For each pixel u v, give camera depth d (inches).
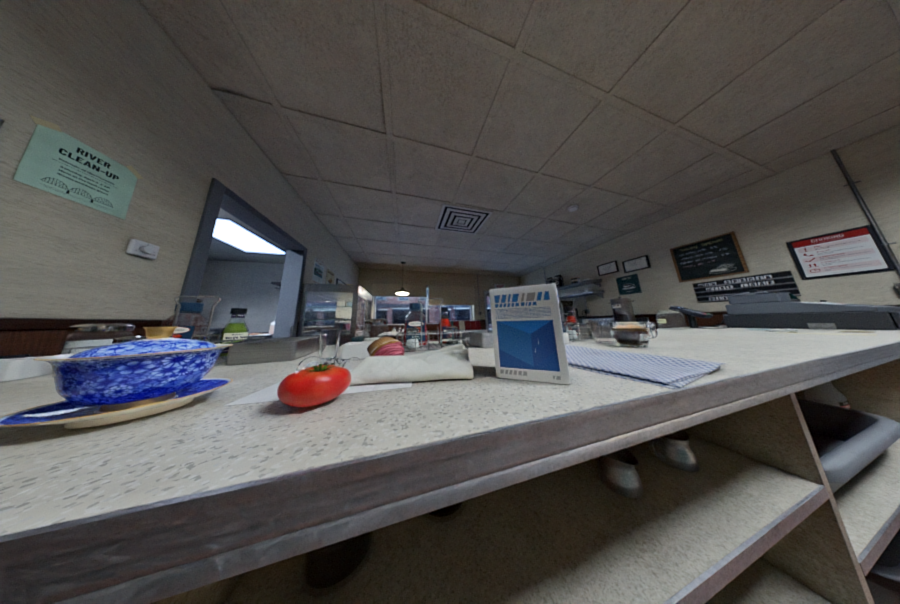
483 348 21.10
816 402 23.39
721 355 14.31
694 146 56.54
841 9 31.63
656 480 12.40
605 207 86.60
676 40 34.71
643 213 92.42
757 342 20.41
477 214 88.58
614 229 108.40
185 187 35.69
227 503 3.47
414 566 8.34
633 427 6.60
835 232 58.43
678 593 7.30
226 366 14.86
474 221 94.65
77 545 2.94
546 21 32.12
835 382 26.20
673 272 94.05
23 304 20.73
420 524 10.06
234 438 5.20
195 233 37.53
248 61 35.87
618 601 7.16
